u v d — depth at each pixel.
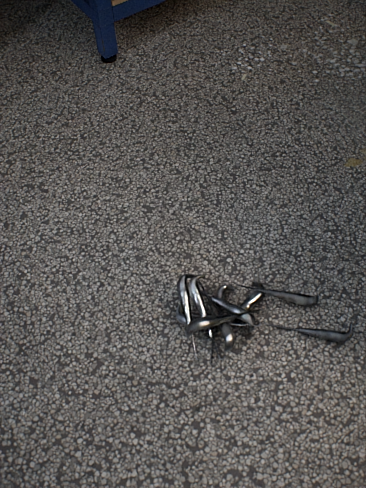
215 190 1.256
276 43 1.578
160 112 1.417
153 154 1.328
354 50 1.549
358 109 1.404
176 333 1.046
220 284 1.108
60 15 1.690
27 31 1.645
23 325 1.065
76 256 1.158
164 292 1.100
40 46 1.599
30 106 1.444
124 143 1.353
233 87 1.468
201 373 0.998
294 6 1.686
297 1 1.702
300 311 1.067
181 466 0.904
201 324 0.968
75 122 1.403
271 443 0.922
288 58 1.535
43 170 1.306
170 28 1.635
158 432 0.938
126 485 0.889
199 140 1.353
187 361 1.013
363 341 1.027
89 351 1.029
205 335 1.042
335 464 0.900
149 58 1.552
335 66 1.509
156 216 1.215
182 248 1.163
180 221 1.205
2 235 1.195
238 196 1.243
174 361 1.013
